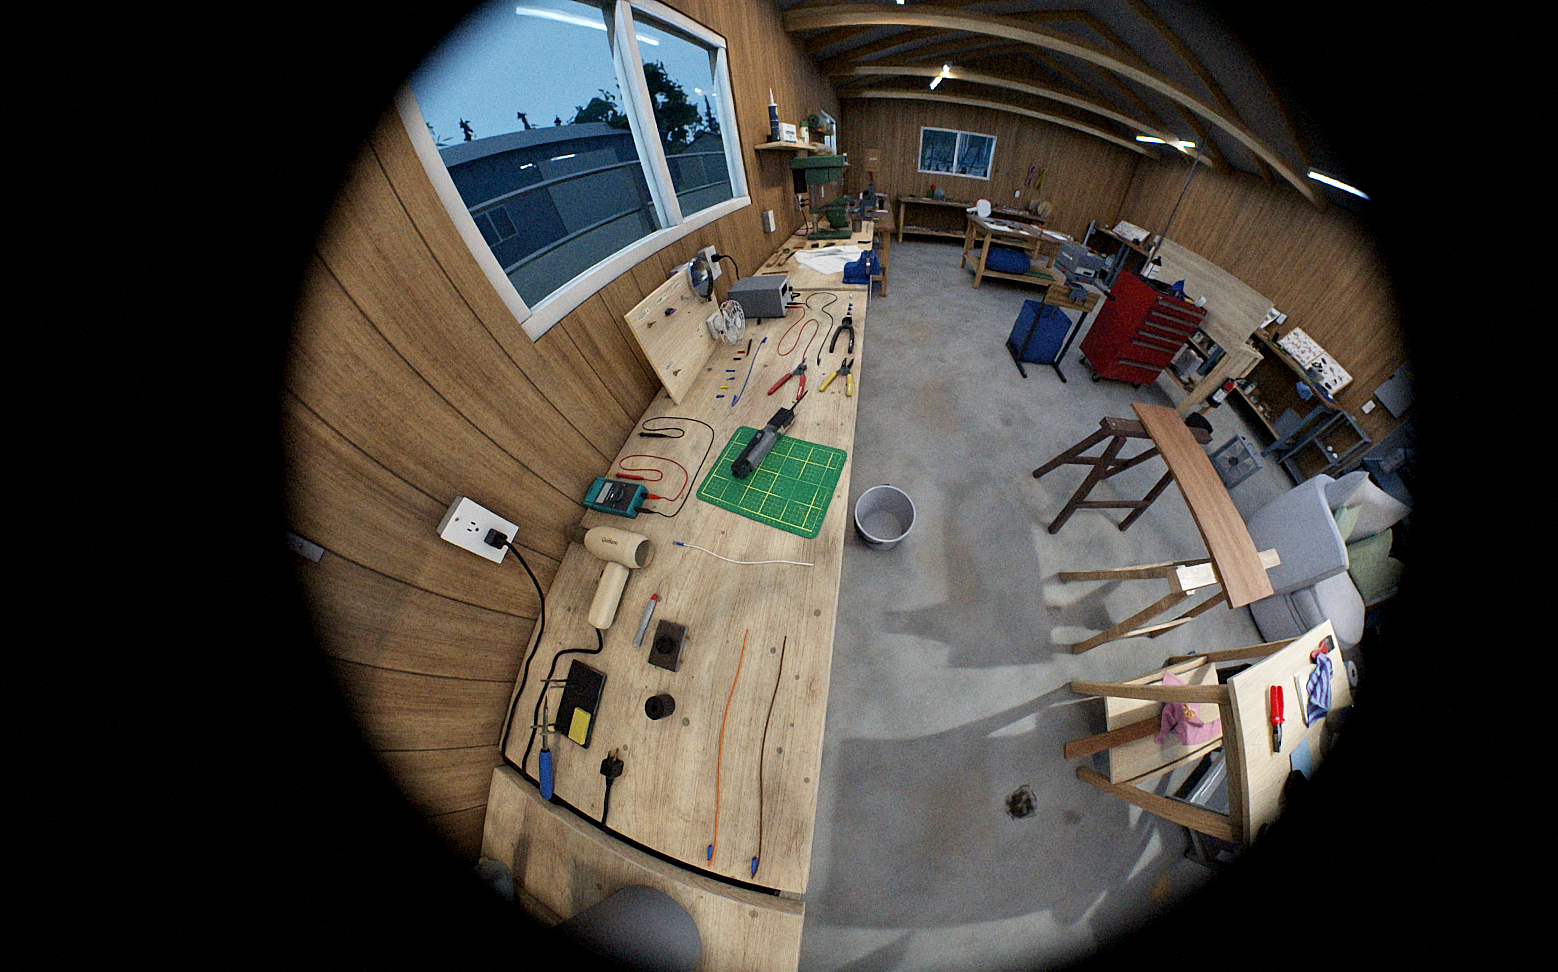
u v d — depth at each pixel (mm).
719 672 375
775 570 487
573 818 186
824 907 405
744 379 823
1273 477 1396
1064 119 2567
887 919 364
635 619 416
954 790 701
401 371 171
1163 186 2600
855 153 3908
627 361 668
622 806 216
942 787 714
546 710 246
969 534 1401
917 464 1684
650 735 298
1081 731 763
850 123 3503
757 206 1307
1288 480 1345
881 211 3123
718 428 704
